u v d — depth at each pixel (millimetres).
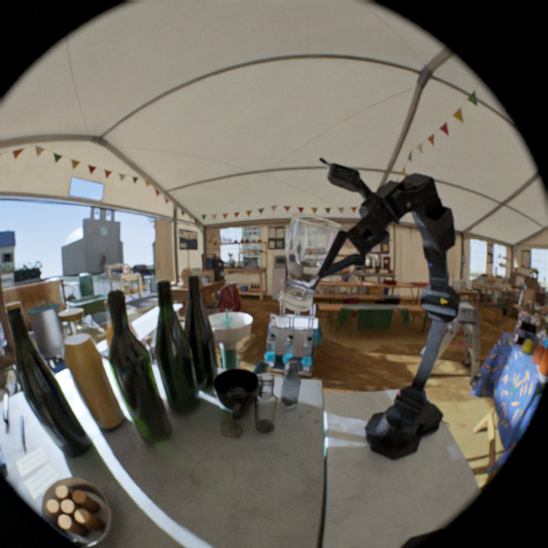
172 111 1806
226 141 2503
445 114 839
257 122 2088
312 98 1545
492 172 1004
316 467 204
